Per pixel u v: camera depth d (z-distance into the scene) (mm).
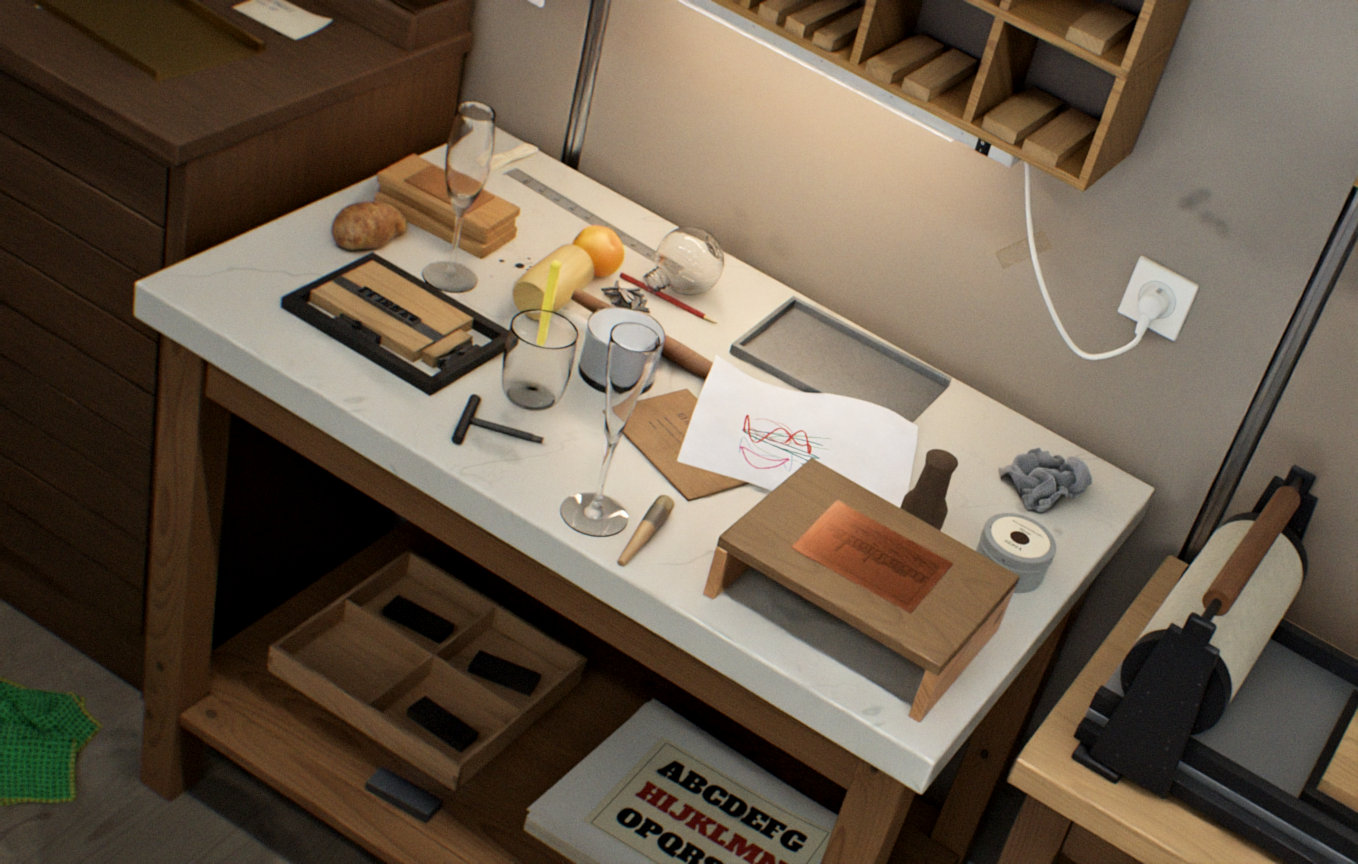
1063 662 2697
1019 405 2543
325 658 2739
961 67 2288
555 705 2804
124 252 2403
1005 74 2236
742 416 2334
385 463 2137
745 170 2580
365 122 2554
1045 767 2117
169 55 2377
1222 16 2185
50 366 2573
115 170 2344
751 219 2610
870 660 2052
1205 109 2243
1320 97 2174
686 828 2647
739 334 2477
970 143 2244
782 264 2619
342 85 2452
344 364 2190
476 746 2691
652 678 2906
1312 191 2227
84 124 2333
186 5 2483
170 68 2353
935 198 2463
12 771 2639
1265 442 2399
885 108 2439
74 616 2821
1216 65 2214
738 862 2625
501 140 2690
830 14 2300
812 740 2070
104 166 2350
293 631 2701
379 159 2626
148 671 2572
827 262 2584
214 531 2447
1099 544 2342
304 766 2581
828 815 2742
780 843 2674
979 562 2102
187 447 2326
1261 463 2414
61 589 2806
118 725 2771
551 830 2578
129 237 2386
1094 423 2501
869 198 2509
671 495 2175
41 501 2718
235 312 2207
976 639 2053
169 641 2519
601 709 2824
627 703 2850
